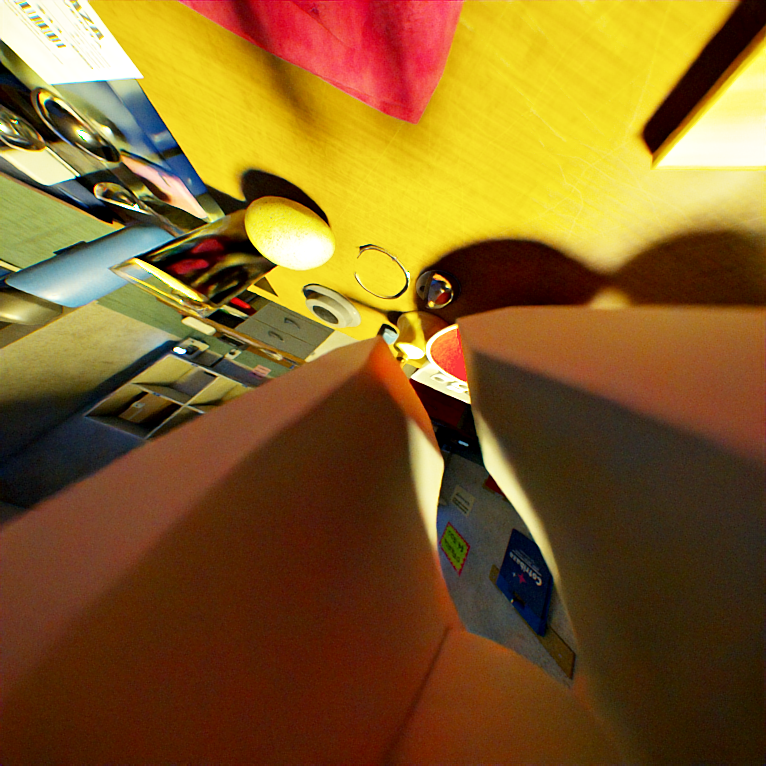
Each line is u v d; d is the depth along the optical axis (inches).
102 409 47.15
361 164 4.42
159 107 5.01
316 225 5.40
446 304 6.87
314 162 4.77
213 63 3.83
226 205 7.35
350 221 5.89
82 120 6.15
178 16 3.44
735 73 1.98
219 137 5.11
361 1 2.34
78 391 49.52
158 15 3.53
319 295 10.27
